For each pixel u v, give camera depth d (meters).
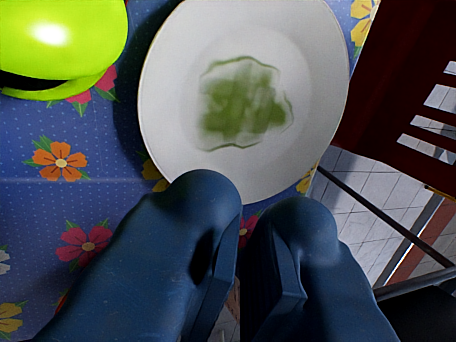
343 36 0.235
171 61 0.202
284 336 0.075
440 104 1.525
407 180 1.807
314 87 0.268
